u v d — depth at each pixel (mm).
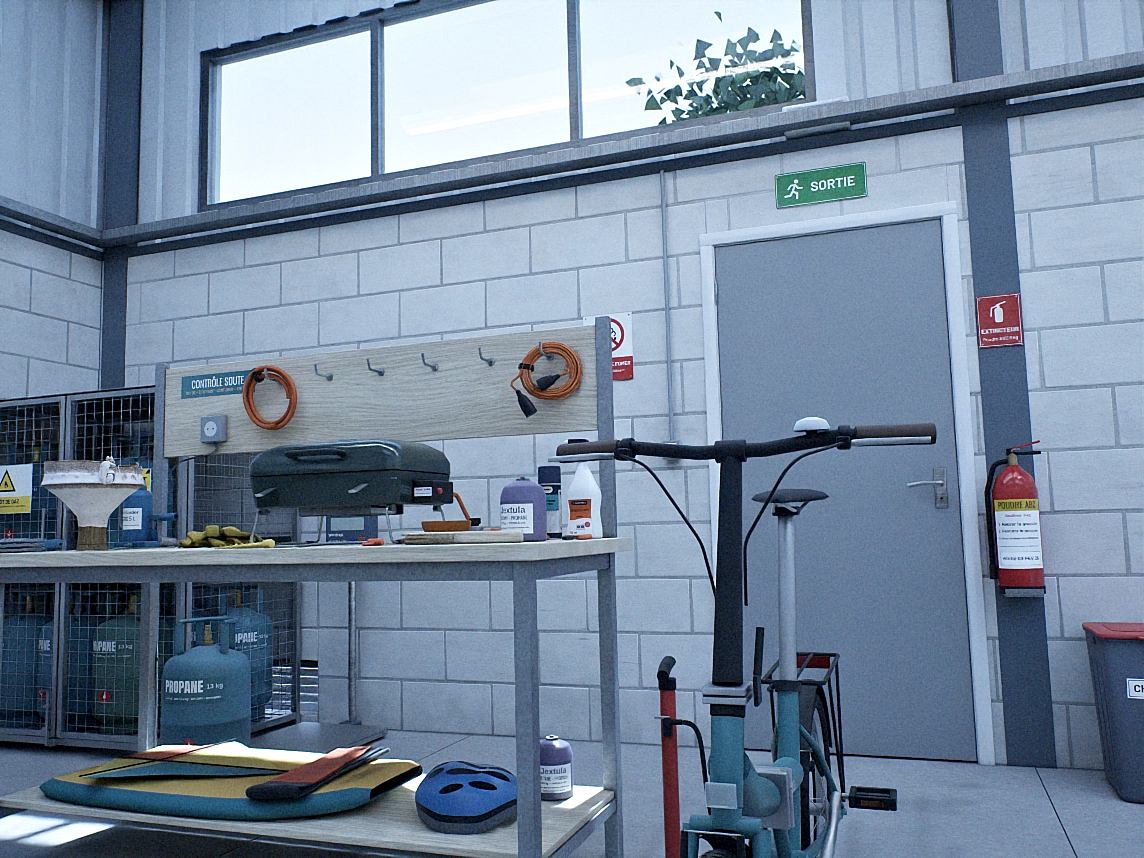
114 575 2388
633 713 3849
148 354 4917
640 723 3835
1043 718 3327
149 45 5177
